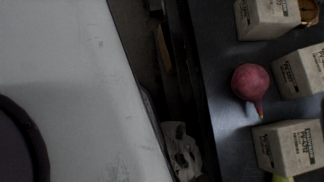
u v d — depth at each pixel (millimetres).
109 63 121
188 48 626
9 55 118
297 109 518
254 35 493
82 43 120
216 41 527
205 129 584
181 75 1019
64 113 116
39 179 109
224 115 507
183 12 613
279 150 403
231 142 501
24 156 100
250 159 499
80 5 123
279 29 464
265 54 530
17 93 115
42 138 113
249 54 527
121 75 123
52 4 122
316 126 408
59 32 120
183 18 624
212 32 529
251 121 509
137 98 125
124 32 1551
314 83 418
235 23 535
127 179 113
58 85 117
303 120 429
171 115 1406
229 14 537
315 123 408
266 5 431
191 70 633
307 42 540
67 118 115
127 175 114
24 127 112
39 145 111
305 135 404
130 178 114
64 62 119
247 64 472
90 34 122
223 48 526
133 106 121
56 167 112
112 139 115
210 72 517
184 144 726
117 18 1560
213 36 528
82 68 119
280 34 493
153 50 1547
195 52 537
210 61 520
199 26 529
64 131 115
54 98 116
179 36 1040
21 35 119
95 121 116
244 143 502
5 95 115
